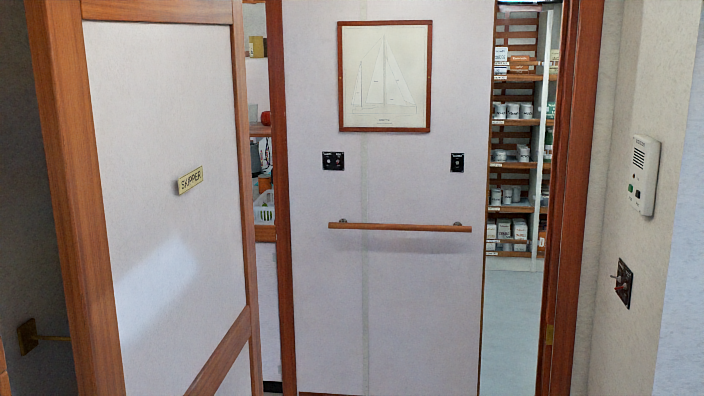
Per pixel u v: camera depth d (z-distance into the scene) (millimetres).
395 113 2677
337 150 2763
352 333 2984
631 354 1341
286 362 3060
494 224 4840
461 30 2563
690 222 1118
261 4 4906
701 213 1111
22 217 1009
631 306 1348
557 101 1560
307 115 2741
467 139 2673
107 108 948
